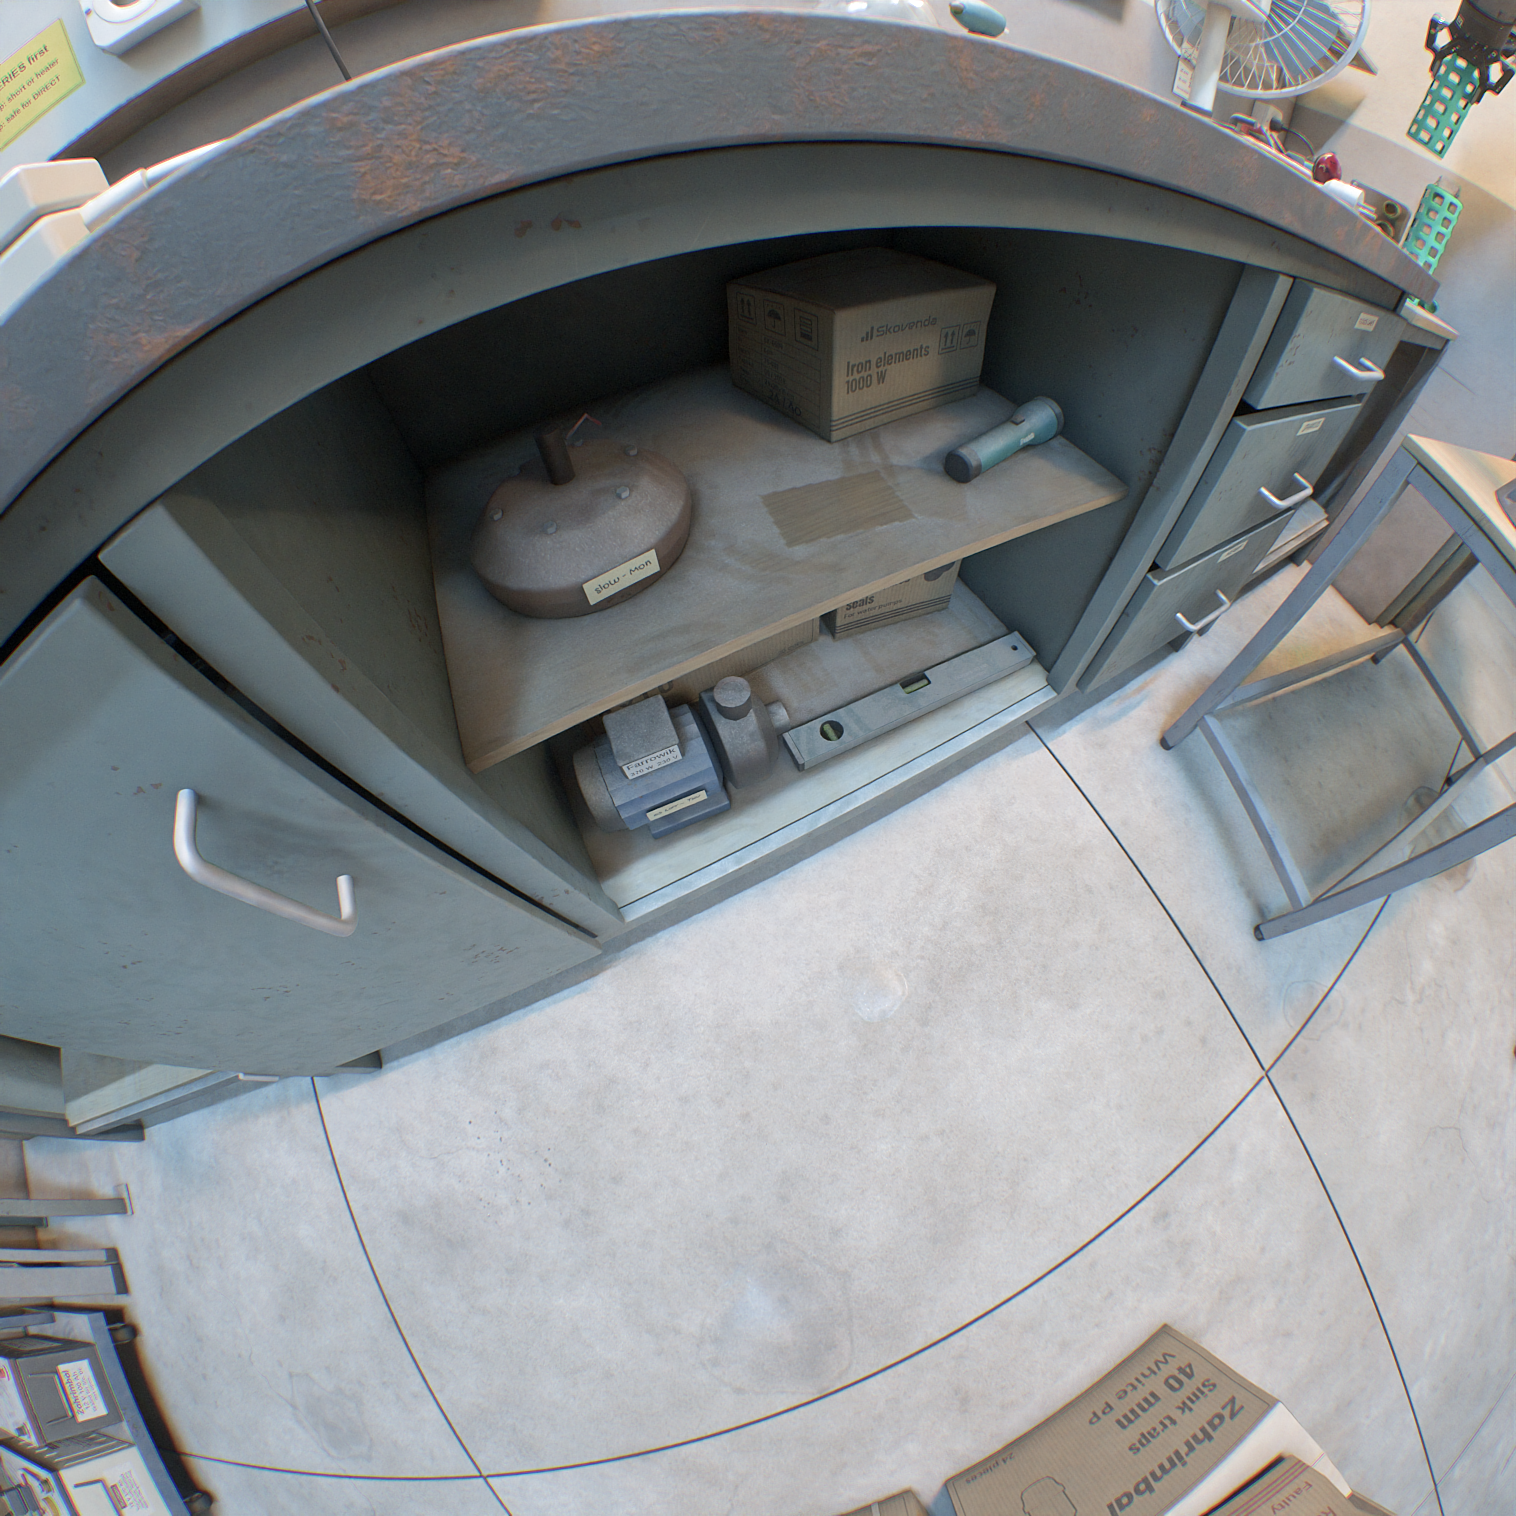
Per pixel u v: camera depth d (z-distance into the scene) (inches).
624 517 15.56
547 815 22.14
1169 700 37.39
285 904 8.25
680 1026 28.89
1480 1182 13.85
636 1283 21.58
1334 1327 13.07
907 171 5.54
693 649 16.24
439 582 18.71
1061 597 27.05
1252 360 12.11
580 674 16.04
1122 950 29.05
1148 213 6.97
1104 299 15.72
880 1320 20.04
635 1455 15.62
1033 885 31.58
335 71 7.98
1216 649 39.64
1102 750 35.70
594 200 4.63
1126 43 14.42
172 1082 19.27
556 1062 27.93
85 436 3.08
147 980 9.17
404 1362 17.46
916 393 21.48
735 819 27.47
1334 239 6.87
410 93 2.21
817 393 19.96
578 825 27.69
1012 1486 11.48
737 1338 19.88
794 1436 16.39
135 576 4.58
